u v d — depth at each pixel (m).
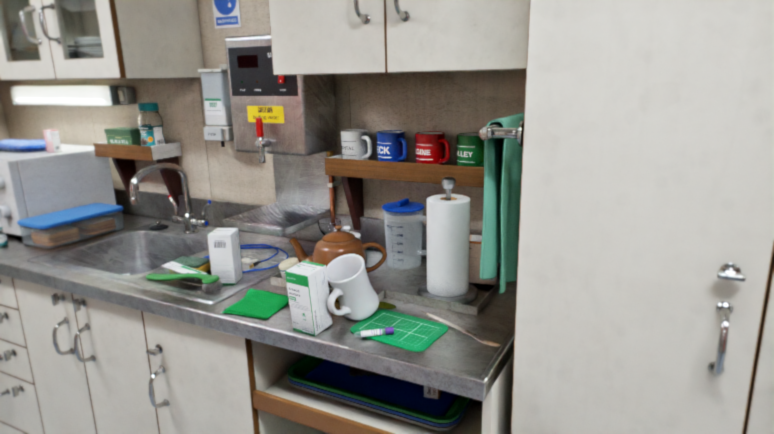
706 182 0.771
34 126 2.368
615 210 0.836
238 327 1.180
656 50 0.761
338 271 1.195
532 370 0.966
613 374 0.899
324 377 1.304
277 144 1.561
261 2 1.668
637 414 0.897
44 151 1.992
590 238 0.864
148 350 1.361
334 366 1.352
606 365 0.901
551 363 0.946
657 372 0.865
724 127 0.745
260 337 1.155
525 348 0.962
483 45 1.066
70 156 1.961
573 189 0.858
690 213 0.789
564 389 0.946
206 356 1.298
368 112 1.585
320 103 1.553
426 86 1.481
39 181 1.877
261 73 1.525
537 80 0.844
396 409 1.146
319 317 1.129
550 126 0.851
